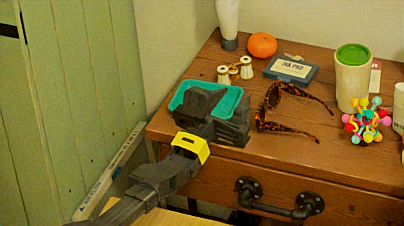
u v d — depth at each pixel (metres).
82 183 2.537
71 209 2.508
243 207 2.277
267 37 2.417
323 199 2.162
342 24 2.390
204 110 1.810
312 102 2.289
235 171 2.216
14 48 2.152
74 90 2.399
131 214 1.689
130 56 2.653
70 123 2.414
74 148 2.459
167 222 2.138
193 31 2.587
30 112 2.258
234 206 2.287
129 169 2.743
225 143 1.898
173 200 3.016
